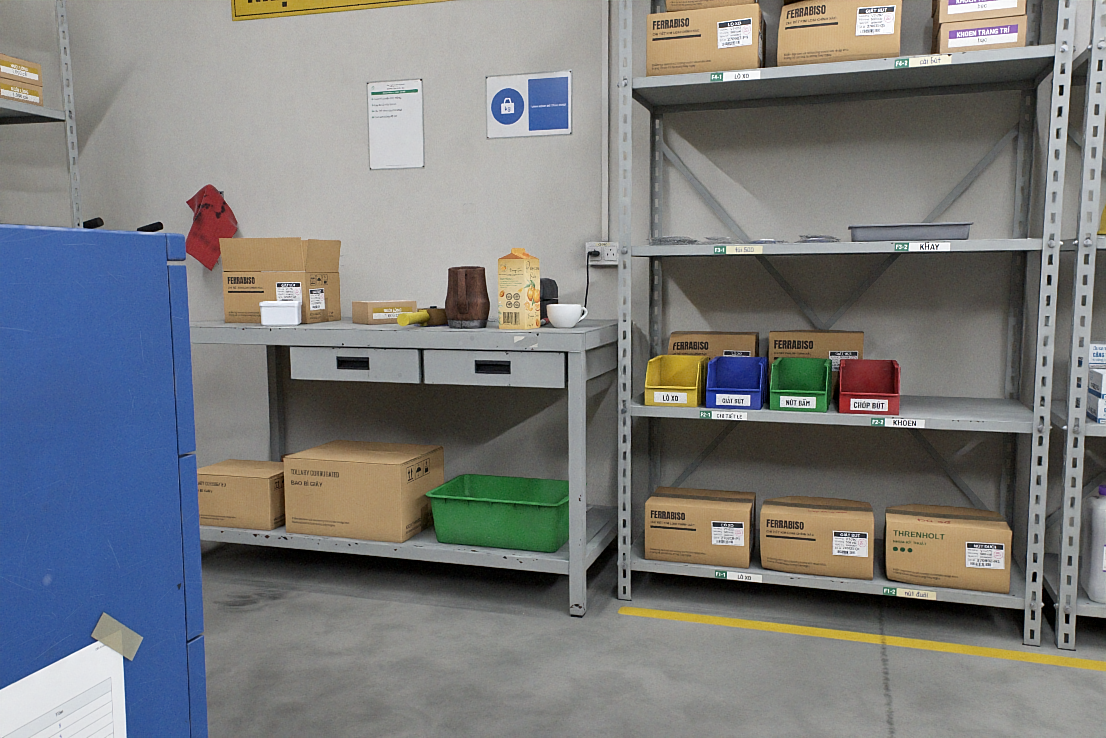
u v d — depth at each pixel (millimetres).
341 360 2730
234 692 2141
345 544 2771
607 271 3093
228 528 2915
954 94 2694
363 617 2585
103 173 3666
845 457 2926
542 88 3092
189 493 759
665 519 2662
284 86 3384
